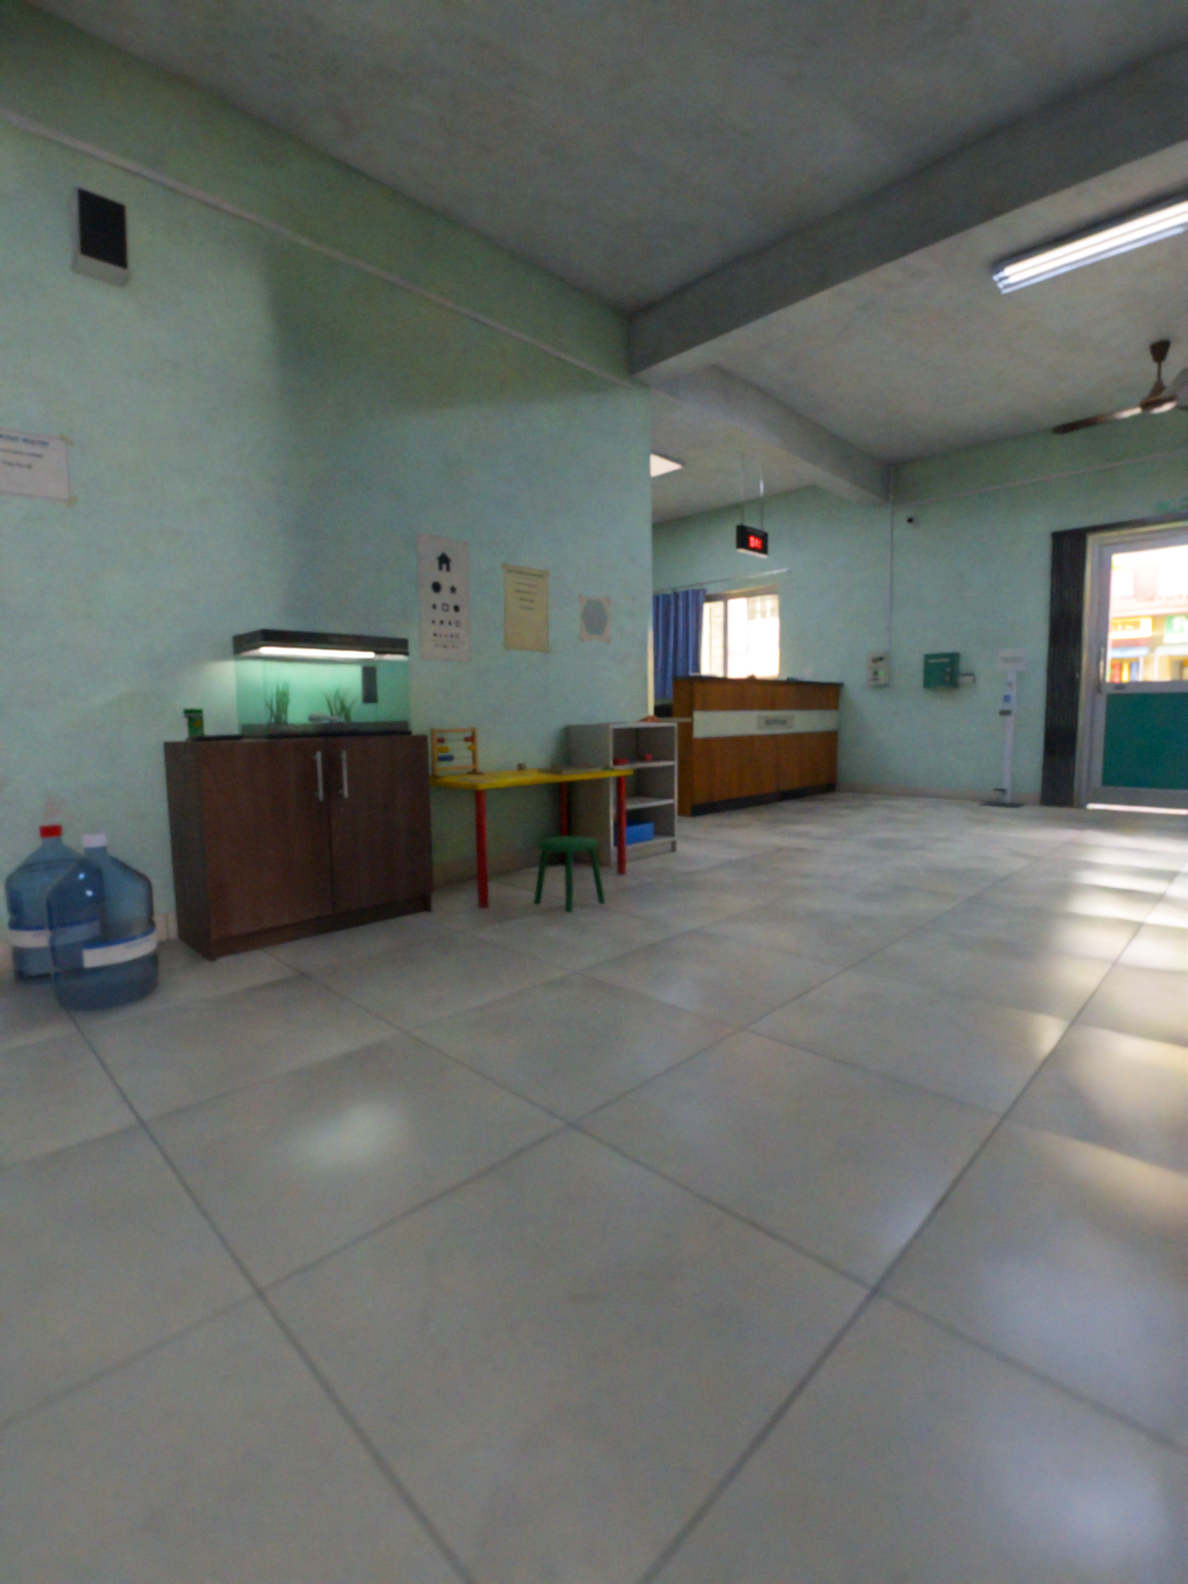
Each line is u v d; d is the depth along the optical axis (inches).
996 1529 26.03
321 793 99.36
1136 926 101.54
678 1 86.08
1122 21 86.98
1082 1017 71.76
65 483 90.20
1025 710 235.66
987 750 245.01
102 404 92.34
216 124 98.76
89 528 92.48
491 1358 34.36
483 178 116.60
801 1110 56.18
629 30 90.09
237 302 102.91
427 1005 78.25
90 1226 43.50
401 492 123.85
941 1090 58.60
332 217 111.63
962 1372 32.88
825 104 101.88
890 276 123.49
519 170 114.96
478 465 134.59
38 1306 37.19
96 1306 37.30
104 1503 27.32
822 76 97.05
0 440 85.16
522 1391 32.57
